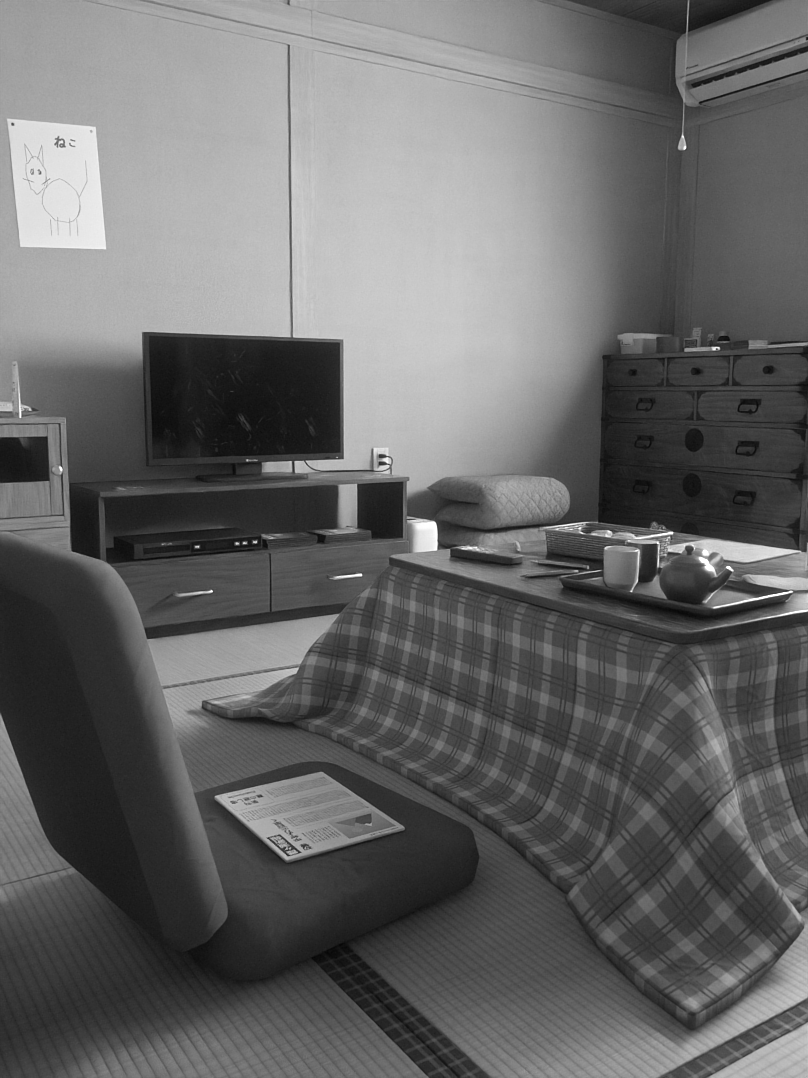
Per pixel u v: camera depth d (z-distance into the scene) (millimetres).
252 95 3460
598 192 4376
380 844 1504
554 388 4376
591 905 1420
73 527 3224
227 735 2264
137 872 1218
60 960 1367
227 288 3496
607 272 4463
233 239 3486
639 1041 1202
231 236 3481
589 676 1748
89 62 3154
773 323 4279
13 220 3089
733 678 1652
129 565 3037
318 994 1293
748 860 1404
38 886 1570
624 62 4366
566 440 4452
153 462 3223
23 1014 1248
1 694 1412
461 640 2060
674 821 1422
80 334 3241
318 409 3527
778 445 3764
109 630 1106
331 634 2335
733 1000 1274
